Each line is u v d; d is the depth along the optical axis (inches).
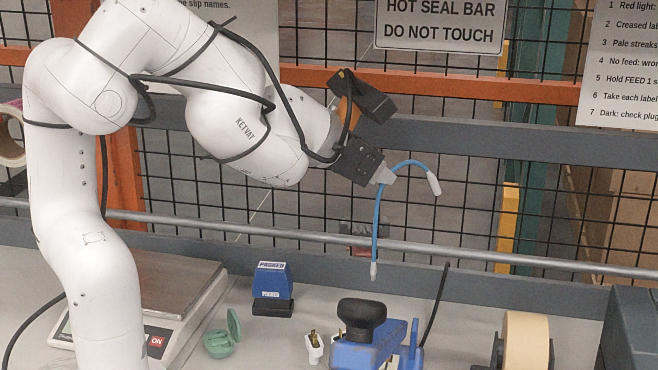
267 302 44.14
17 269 49.28
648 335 31.43
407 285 46.18
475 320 44.24
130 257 30.47
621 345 32.14
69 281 29.46
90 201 33.13
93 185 33.31
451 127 40.16
